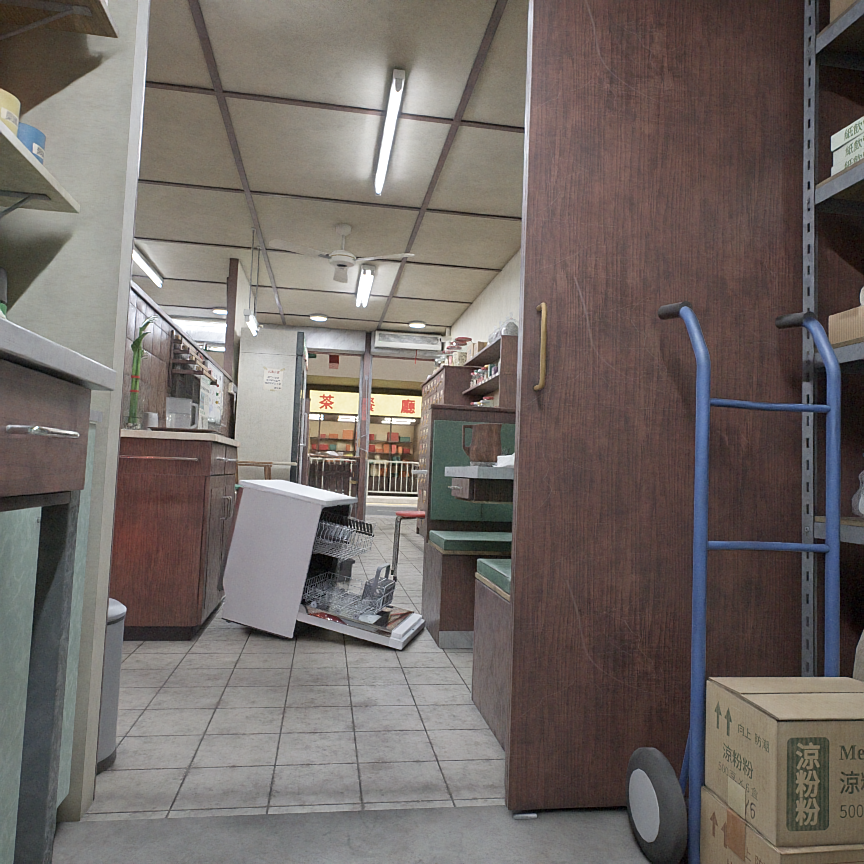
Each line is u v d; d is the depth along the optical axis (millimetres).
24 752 854
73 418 829
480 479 2326
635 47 1571
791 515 1564
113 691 1586
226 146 3943
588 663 1467
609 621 1480
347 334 8926
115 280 1406
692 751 1239
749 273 1583
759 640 1533
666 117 1573
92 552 1369
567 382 1497
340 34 2888
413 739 1809
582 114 1540
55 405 773
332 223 5108
